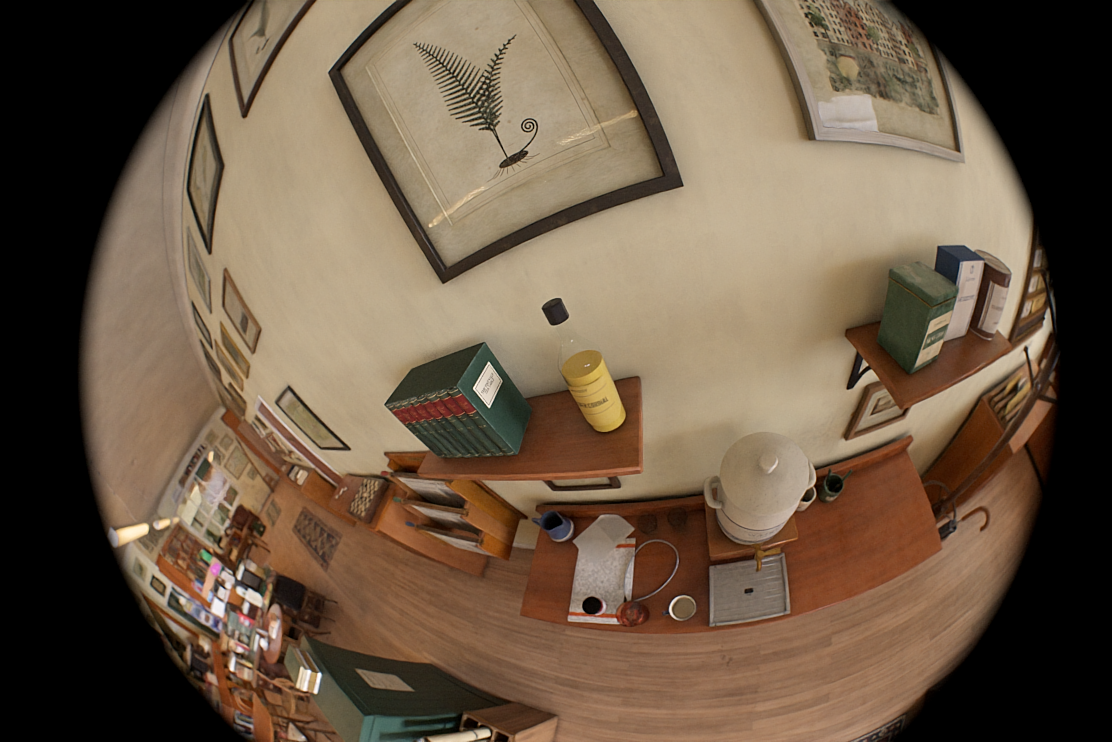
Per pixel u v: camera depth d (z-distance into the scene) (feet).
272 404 4.410
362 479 5.217
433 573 6.210
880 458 1.811
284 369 2.925
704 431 2.126
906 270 0.668
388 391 2.540
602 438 1.560
